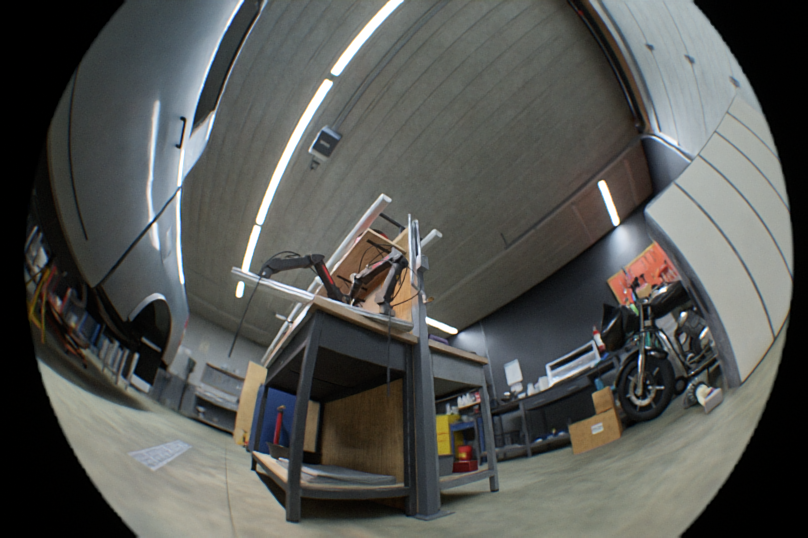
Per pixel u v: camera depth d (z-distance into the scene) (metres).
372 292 1.876
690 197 0.561
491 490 0.873
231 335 6.032
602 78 1.761
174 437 0.784
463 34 1.720
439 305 5.017
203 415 3.856
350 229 3.568
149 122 0.405
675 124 1.119
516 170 2.896
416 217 3.448
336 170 2.883
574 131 2.398
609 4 0.617
